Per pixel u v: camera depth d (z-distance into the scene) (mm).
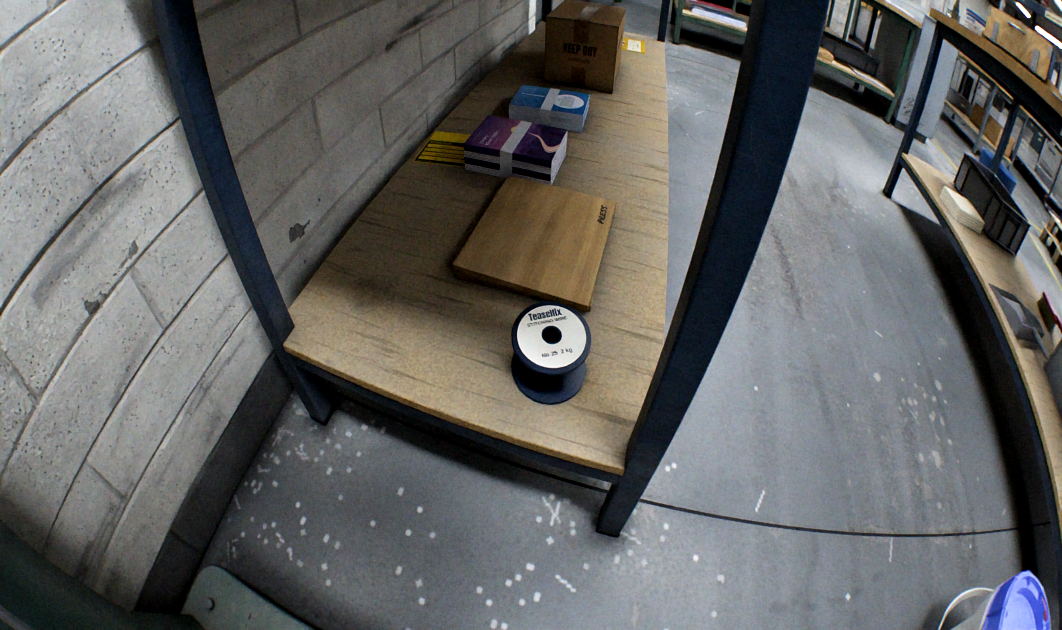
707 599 555
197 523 533
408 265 730
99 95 285
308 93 690
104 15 254
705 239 287
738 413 788
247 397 665
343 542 613
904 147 1297
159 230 432
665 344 389
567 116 1059
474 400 559
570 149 1013
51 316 261
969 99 4884
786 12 174
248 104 554
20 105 168
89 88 268
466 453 740
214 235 542
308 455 713
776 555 587
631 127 1115
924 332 915
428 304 671
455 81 1325
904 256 1167
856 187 1476
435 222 812
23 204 201
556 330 560
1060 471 291
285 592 538
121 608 271
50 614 115
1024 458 537
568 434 528
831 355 877
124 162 351
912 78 1958
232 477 629
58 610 133
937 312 972
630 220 828
